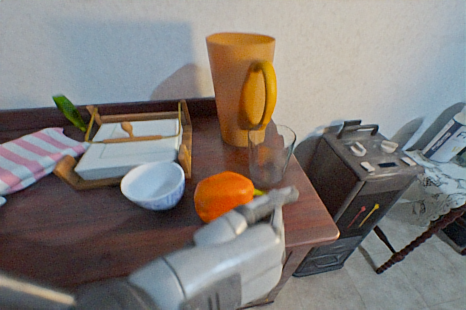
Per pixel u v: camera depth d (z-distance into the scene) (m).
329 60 0.496
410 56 0.528
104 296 0.089
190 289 0.105
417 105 0.667
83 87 0.441
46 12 0.342
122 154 0.341
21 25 0.348
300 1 0.395
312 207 0.313
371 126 0.576
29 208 0.303
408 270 1.064
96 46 0.390
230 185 0.245
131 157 0.335
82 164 0.321
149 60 0.425
